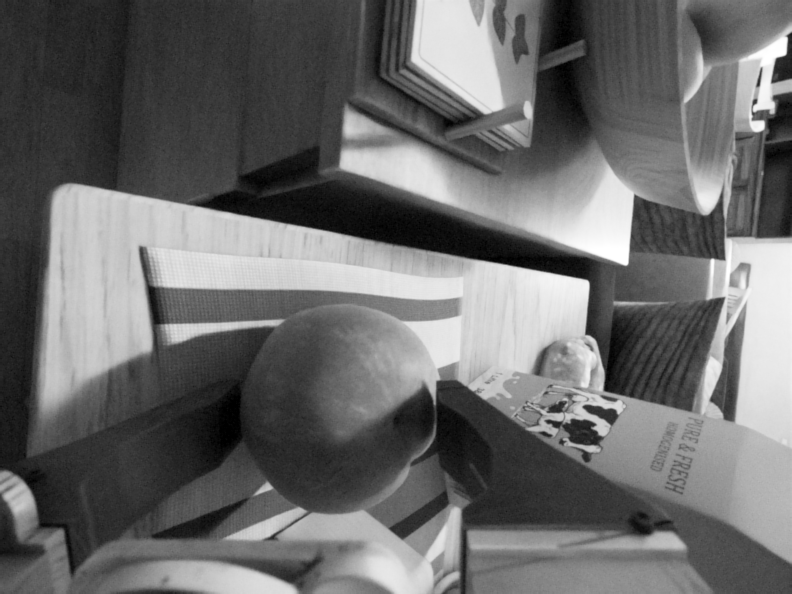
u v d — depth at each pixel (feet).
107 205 0.434
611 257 1.312
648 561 0.225
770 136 11.651
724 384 11.483
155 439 0.378
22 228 2.080
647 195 0.926
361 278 0.700
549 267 1.766
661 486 0.582
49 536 0.241
